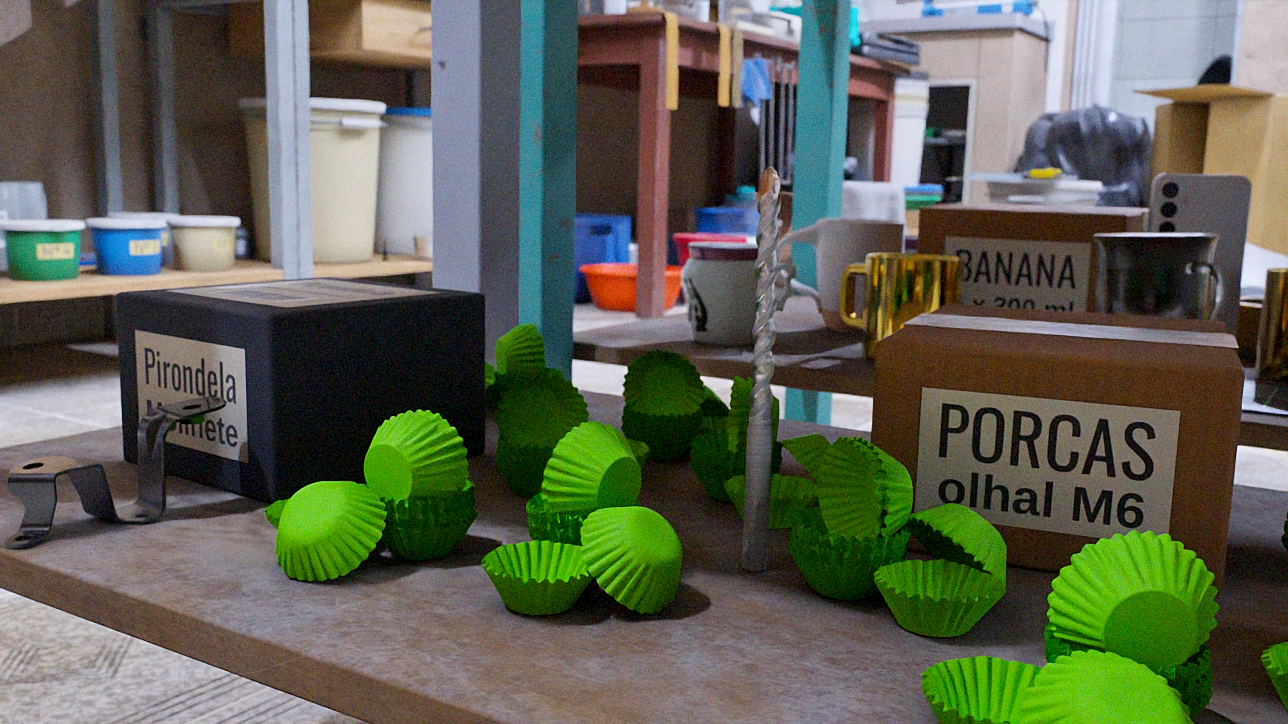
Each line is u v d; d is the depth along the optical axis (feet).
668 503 1.885
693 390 2.196
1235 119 11.910
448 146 2.988
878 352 1.643
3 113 7.618
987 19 14.408
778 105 14.999
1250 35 14.434
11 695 2.777
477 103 2.922
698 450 1.883
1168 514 1.521
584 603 1.445
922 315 1.936
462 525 1.575
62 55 7.906
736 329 3.599
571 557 1.484
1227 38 19.654
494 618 1.390
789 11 12.138
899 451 1.649
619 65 12.940
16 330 7.821
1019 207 3.769
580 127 12.861
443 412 2.074
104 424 5.597
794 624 1.394
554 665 1.263
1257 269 9.260
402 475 1.533
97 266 6.584
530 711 1.156
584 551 1.398
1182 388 1.495
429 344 2.029
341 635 1.330
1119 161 13.241
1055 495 1.573
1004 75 14.446
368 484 1.567
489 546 1.652
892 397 1.643
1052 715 1.001
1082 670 1.010
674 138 14.506
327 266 8.226
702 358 3.375
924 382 1.622
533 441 1.944
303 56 7.577
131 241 6.518
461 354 2.093
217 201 9.053
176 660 2.992
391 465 1.539
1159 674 1.065
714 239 10.776
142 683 2.857
